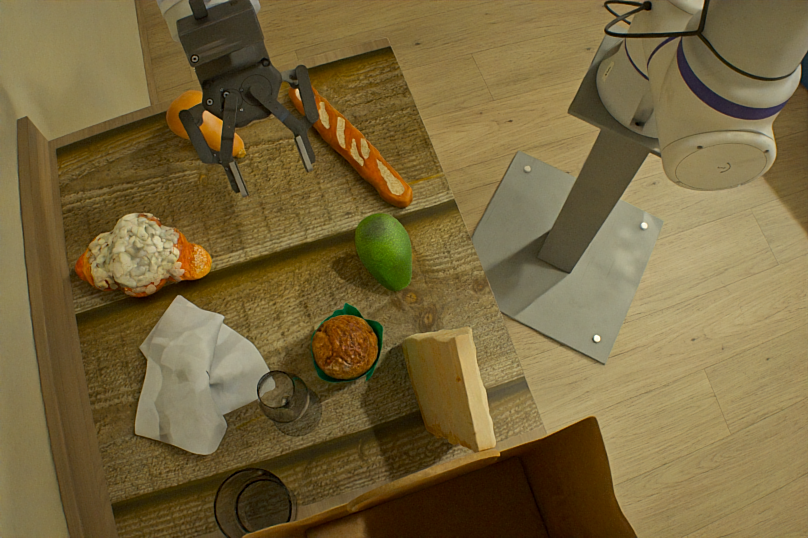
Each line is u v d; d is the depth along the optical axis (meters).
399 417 0.762
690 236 1.813
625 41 0.996
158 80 2.030
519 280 1.761
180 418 0.724
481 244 1.799
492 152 1.914
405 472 0.740
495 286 1.756
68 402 0.734
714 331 1.714
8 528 0.539
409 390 0.773
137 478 0.739
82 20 1.336
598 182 1.333
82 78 1.240
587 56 2.037
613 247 1.791
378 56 0.943
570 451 0.520
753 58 0.651
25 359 0.695
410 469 0.741
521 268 1.773
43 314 0.741
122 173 0.882
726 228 1.821
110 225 0.855
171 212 0.859
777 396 1.644
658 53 0.858
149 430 0.741
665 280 1.768
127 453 0.750
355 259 0.832
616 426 1.632
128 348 0.795
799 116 1.962
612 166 1.261
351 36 2.073
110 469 0.743
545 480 0.623
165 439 0.732
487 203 1.856
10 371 0.650
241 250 0.839
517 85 1.997
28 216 0.787
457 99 1.980
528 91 1.989
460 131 1.940
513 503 0.725
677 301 1.746
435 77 2.010
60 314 0.790
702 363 1.683
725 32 0.656
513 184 1.862
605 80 1.058
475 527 0.717
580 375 1.681
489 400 0.768
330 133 0.869
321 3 2.127
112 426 0.761
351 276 0.824
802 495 1.546
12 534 0.542
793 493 1.550
